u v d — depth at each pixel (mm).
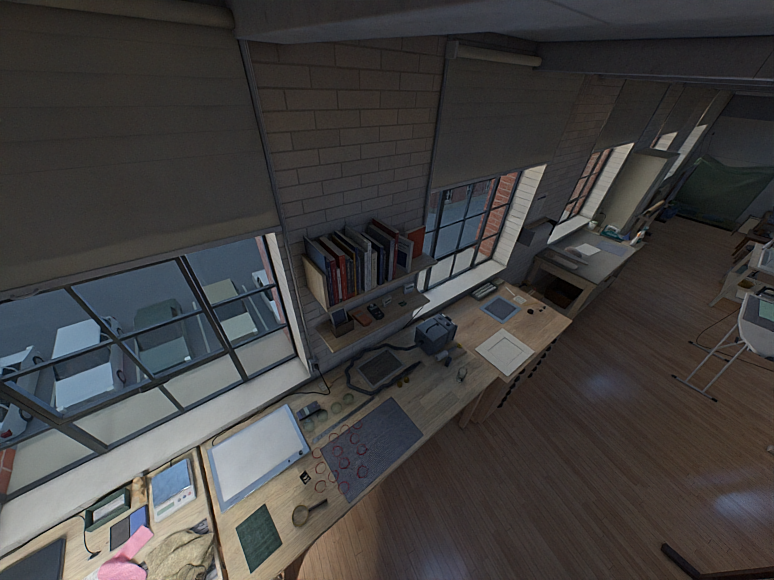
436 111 1388
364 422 1727
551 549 1963
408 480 2251
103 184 781
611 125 2843
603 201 4280
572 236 4085
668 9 230
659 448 2555
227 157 930
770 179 5911
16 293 784
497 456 2429
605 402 2898
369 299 1881
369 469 1525
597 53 1400
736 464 2479
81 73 661
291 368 1947
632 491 2271
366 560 1870
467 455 2423
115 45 671
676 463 2460
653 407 2881
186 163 871
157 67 731
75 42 634
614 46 1344
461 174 1752
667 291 4558
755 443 2638
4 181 673
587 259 3568
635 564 1924
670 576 1885
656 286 4657
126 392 1371
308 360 1803
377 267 1435
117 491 1352
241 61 827
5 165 662
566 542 1997
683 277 4927
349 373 2001
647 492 2271
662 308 4196
